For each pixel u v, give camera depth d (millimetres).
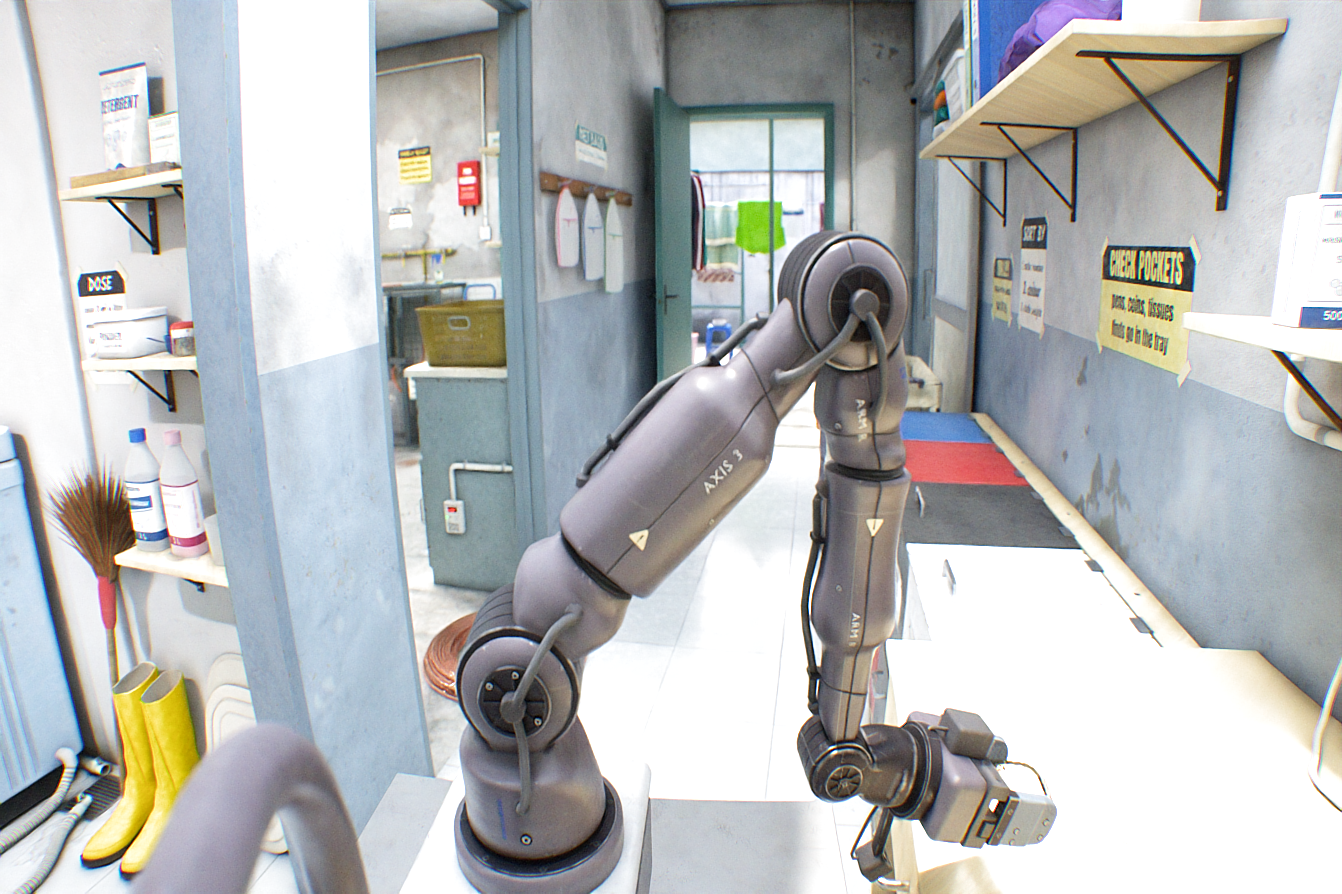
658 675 2415
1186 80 1036
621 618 447
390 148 5165
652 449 418
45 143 1418
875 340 389
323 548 1427
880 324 399
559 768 449
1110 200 1378
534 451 2683
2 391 1599
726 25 4464
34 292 1498
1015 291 2163
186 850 136
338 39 1366
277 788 178
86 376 1545
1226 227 938
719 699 2271
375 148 1544
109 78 1301
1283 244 623
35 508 1658
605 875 466
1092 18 1058
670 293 4165
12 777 1586
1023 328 2076
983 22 1478
